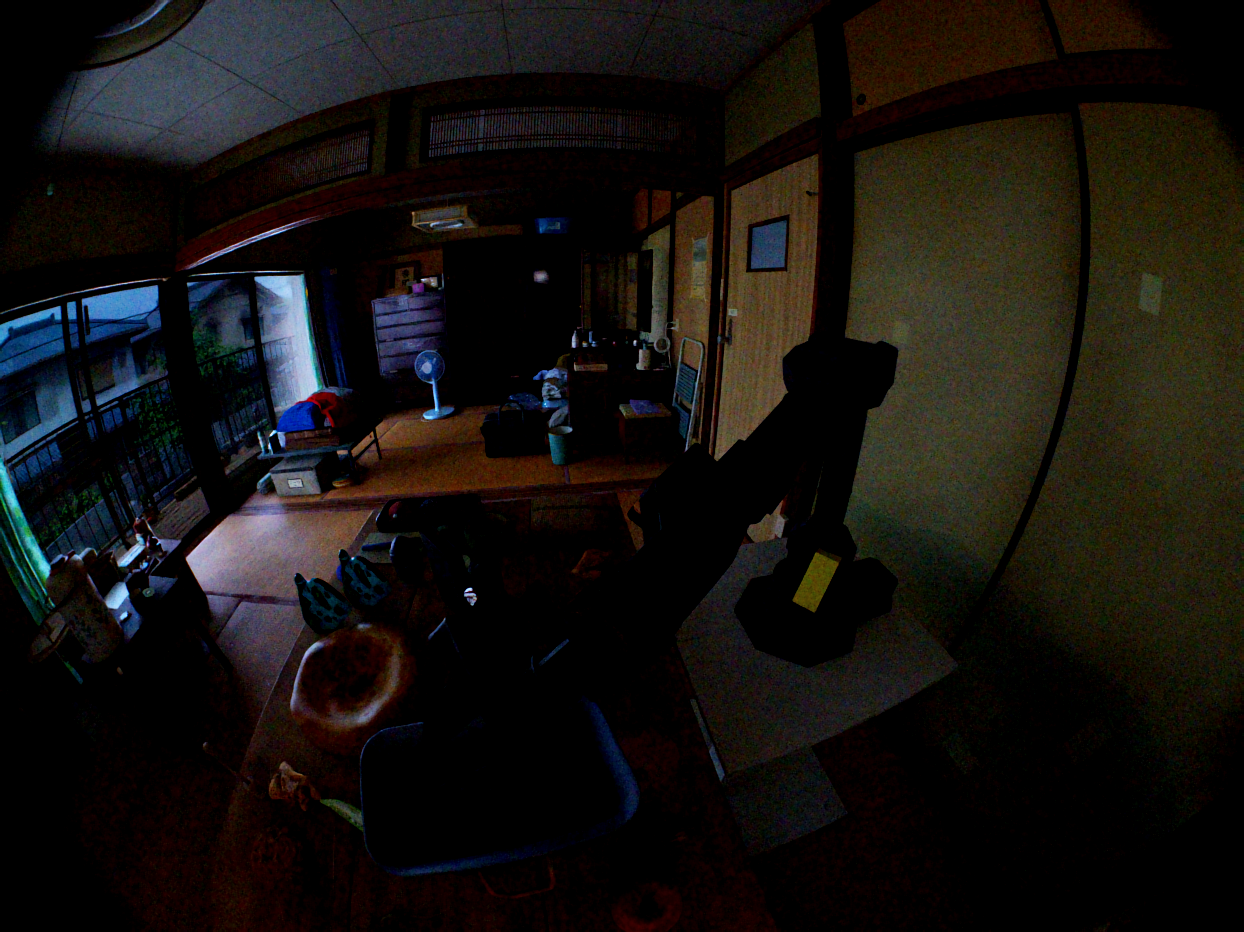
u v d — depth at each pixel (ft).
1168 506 0.756
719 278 6.502
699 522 0.729
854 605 1.831
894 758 2.669
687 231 7.792
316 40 1.792
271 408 8.286
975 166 1.721
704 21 2.914
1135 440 0.994
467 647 0.727
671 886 0.652
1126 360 0.991
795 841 2.129
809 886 1.713
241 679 2.820
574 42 3.477
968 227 2.025
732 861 0.794
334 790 0.831
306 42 1.726
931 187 2.232
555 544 2.369
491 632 0.833
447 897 0.609
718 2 2.464
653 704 1.398
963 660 2.296
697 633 1.847
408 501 2.649
